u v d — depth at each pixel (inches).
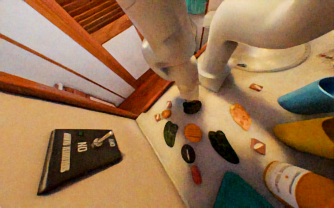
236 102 11.41
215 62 9.95
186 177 8.83
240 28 5.92
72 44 30.12
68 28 27.62
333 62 10.03
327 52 11.41
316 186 5.17
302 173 5.86
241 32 5.99
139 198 5.19
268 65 16.84
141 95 59.27
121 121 10.42
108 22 34.84
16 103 4.34
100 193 4.03
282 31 4.04
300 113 8.99
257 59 19.00
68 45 29.63
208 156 9.23
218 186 7.97
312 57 12.09
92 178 4.21
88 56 34.67
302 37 3.93
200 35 52.70
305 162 7.52
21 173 3.00
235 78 13.39
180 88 9.78
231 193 7.50
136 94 61.34
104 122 7.91
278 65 15.30
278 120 9.36
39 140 3.88
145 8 3.13
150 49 5.88
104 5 31.61
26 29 23.50
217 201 7.17
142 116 14.26
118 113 10.80
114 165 5.50
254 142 8.58
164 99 14.92
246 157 8.47
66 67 31.88
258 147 8.22
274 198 6.98
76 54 32.04
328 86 7.91
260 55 18.81
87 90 40.88
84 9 29.06
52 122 4.78
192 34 5.04
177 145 10.55
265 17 4.85
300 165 7.50
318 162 7.38
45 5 23.78
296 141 7.22
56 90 6.01
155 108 14.41
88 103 7.54
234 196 7.39
